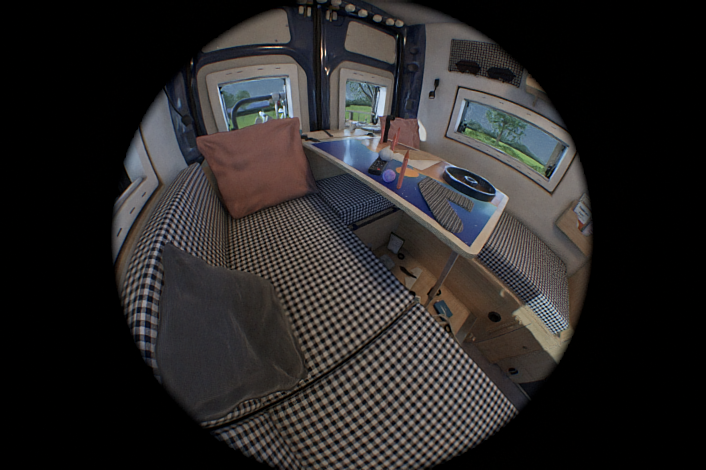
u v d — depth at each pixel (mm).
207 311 171
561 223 501
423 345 328
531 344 462
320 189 815
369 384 267
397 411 225
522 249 589
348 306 395
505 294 571
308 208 685
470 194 392
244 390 139
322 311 380
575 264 461
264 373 184
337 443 174
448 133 985
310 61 620
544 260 545
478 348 815
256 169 556
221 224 520
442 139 1049
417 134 1051
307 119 893
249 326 224
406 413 220
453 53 555
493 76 480
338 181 893
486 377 252
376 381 272
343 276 459
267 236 554
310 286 425
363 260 506
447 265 563
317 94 792
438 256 907
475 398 220
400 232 1130
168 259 166
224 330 172
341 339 336
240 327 207
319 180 891
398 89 1031
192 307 155
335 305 394
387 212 901
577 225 405
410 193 370
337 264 487
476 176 485
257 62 491
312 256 502
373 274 471
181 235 243
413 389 256
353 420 213
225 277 243
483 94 620
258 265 460
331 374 285
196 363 109
